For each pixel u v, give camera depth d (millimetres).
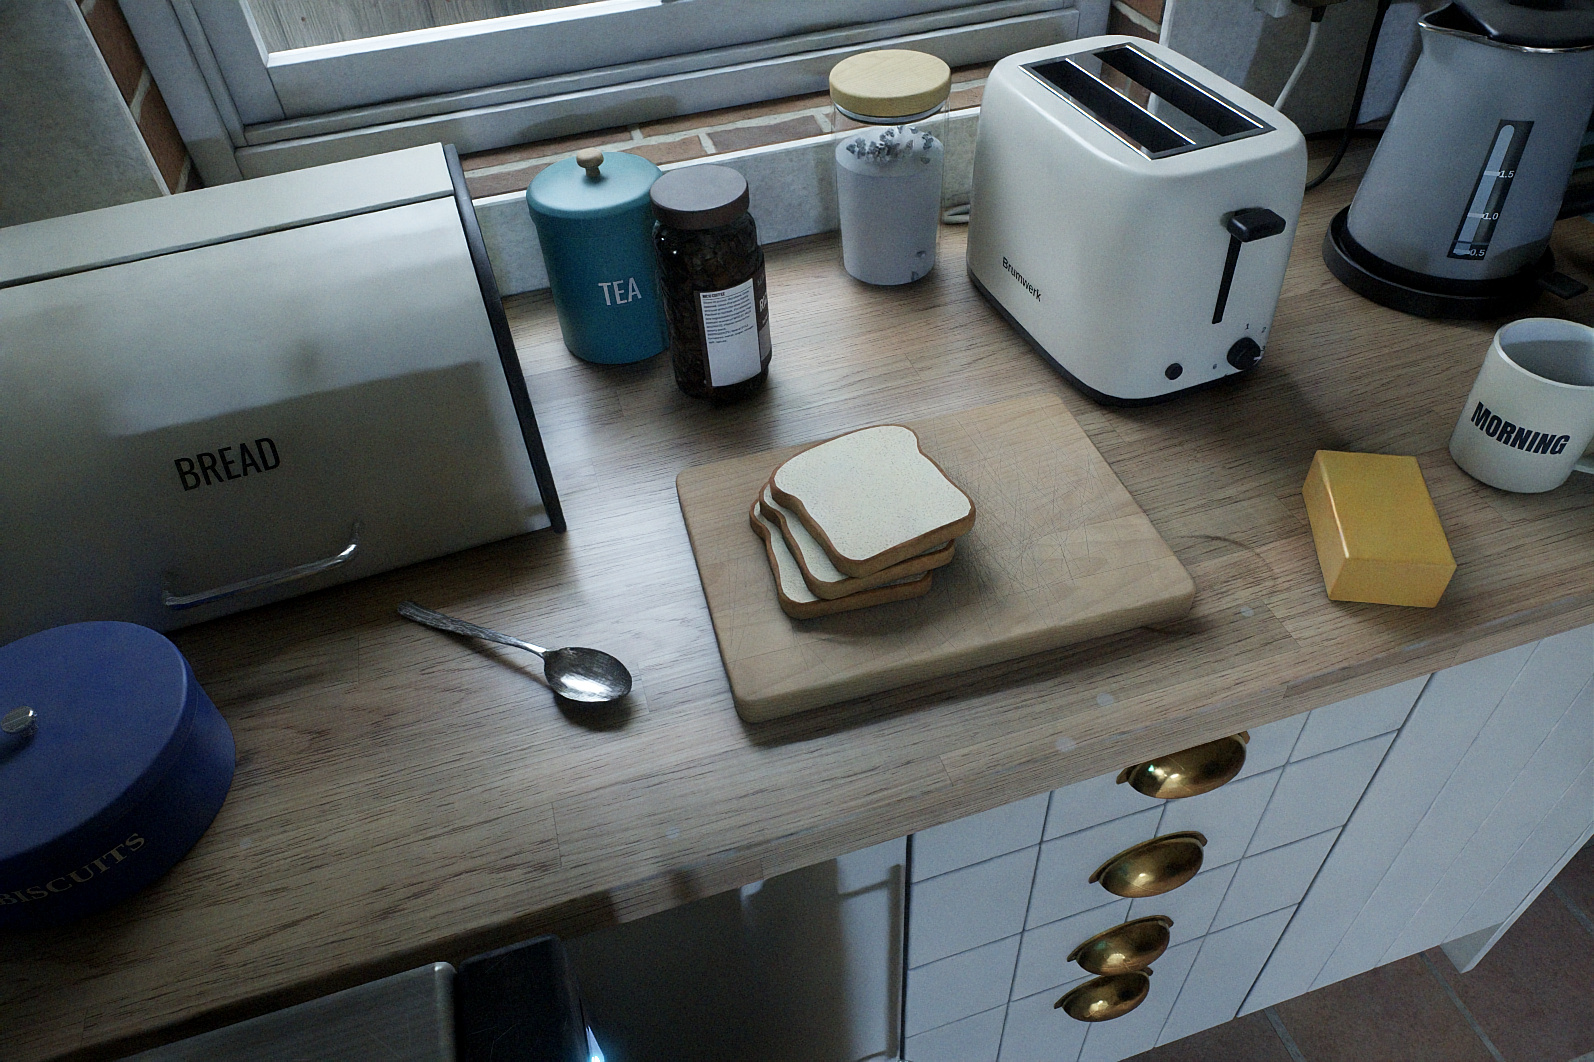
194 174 954
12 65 776
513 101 1016
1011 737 630
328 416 695
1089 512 730
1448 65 821
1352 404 831
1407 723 835
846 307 963
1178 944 1016
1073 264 800
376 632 714
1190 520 750
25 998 548
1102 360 814
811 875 712
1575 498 747
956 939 852
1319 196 1061
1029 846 784
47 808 546
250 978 550
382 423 702
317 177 789
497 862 589
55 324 682
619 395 886
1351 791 889
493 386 718
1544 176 834
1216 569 716
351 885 584
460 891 578
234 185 786
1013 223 866
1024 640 659
